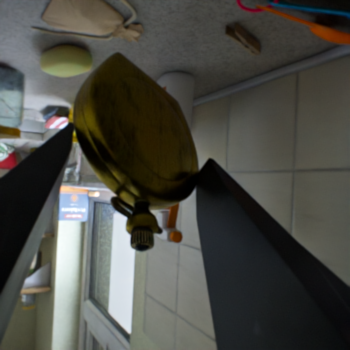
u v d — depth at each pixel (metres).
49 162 0.075
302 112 0.474
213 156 0.648
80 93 0.095
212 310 0.097
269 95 0.530
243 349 0.084
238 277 0.088
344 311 0.067
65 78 0.606
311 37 0.403
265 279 0.079
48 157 0.076
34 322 2.281
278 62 0.485
